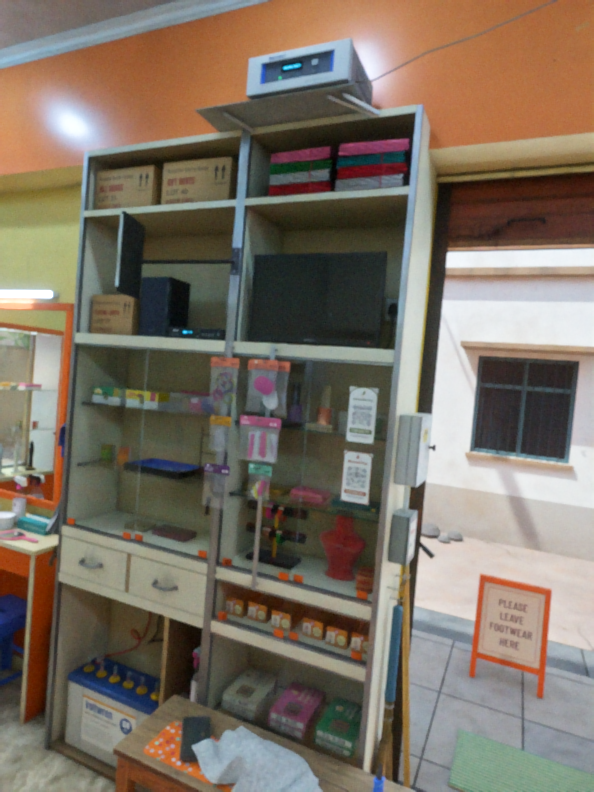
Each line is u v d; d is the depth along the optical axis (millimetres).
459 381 6302
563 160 1754
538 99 1618
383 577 1728
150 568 2064
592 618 4200
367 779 1638
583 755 2557
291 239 2180
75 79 2434
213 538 1906
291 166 1801
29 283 2858
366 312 1736
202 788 1548
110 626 2587
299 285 1838
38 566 2440
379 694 1845
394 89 1807
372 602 1686
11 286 2918
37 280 2832
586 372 5744
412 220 1636
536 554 5804
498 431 6220
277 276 1874
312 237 2141
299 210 1907
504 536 6088
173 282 2126
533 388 5991
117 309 2214
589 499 5729
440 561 5290
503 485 6094
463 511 6279
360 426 1725
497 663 3133
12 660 2876
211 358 1885
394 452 1707
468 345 5861
